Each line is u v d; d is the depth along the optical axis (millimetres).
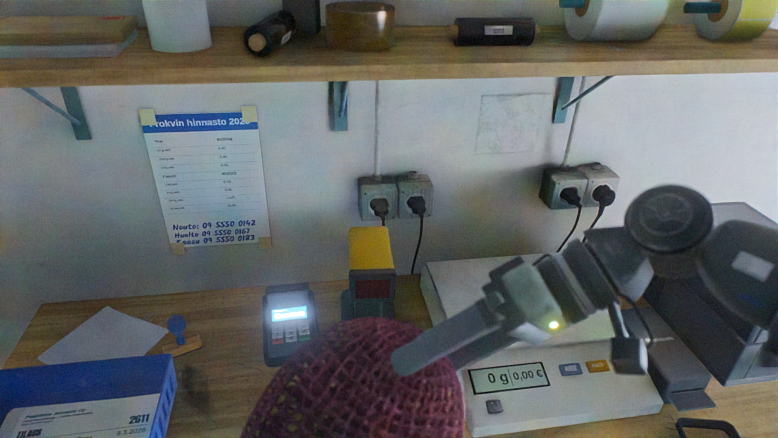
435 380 487
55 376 751
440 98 921
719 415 777
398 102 912
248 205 968
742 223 387
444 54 683
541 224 1111
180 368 826
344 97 801
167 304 955
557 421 737
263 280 1069
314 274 1083
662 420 766
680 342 815
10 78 570
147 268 1008
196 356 848
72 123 834
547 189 1023
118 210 934
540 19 875
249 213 977
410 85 899
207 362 838
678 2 899
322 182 971
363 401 468
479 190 1039
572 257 445
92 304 949
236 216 976
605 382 772
